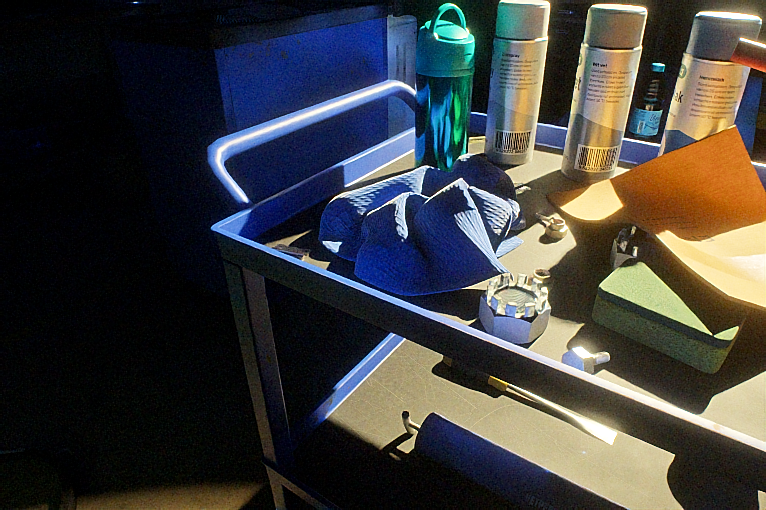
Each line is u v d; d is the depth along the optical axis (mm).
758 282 425
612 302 379
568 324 396
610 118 584
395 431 729
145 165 1604
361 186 630
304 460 689
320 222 516
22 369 1614
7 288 2017
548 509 577
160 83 1368
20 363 1638
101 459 1320
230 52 1225
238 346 1703
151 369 1612
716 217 535
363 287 394
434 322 359
